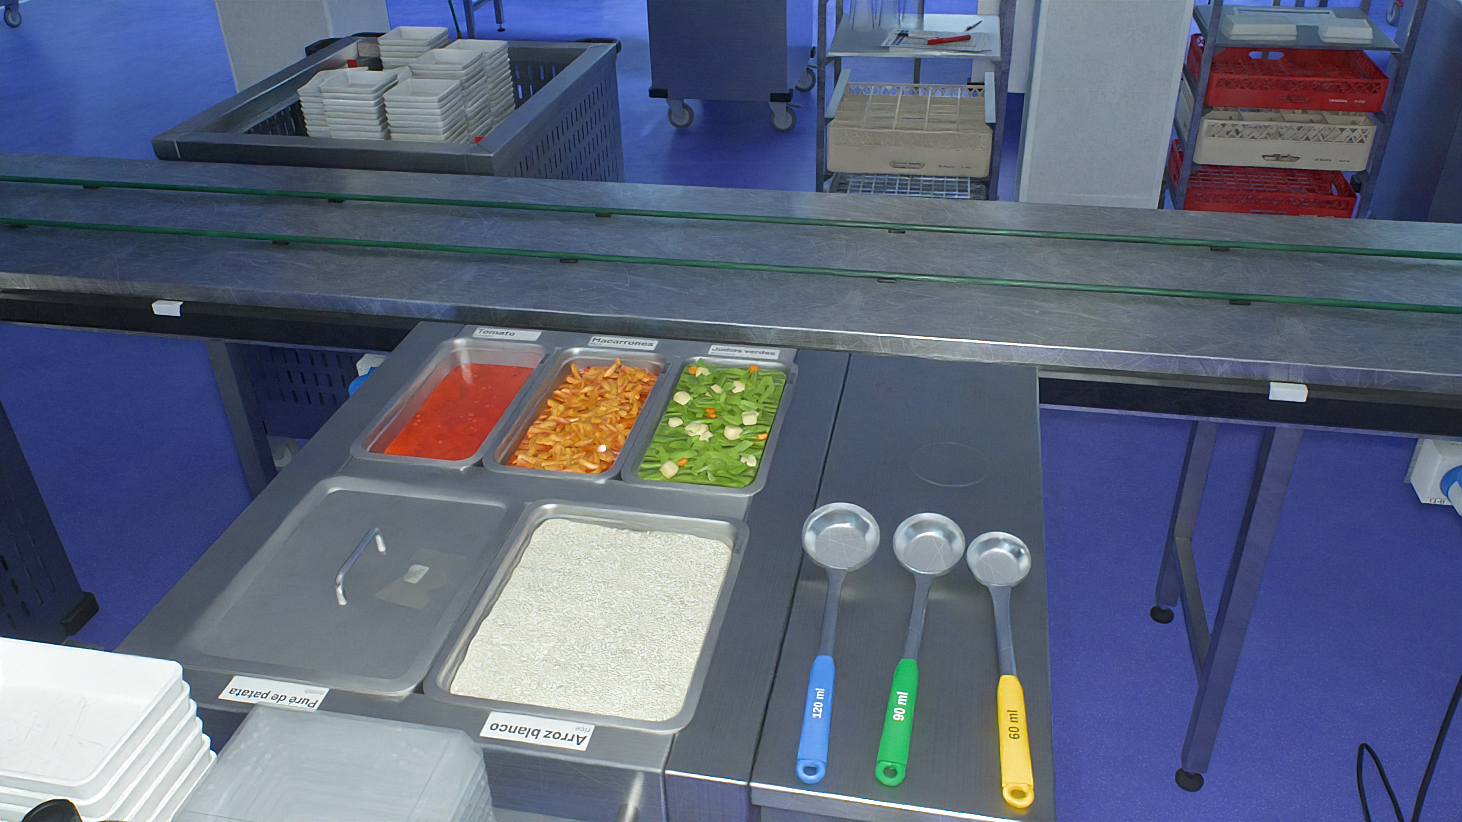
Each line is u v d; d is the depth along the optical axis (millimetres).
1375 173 3458
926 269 1861
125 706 889
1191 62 3770
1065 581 2567
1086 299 1755
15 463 2090
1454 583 2528
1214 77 3431
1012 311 1727
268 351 2723
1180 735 2183
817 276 1849
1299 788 2071
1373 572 2566
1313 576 2560
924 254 1910
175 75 6344
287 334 1869
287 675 1109
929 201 2108
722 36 4995
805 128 5293
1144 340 1641
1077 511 2783
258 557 1265
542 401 1569
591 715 1057
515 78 3109
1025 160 3588
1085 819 2026
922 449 1420
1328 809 2031
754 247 1952
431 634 1154
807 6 5448
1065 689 2290
